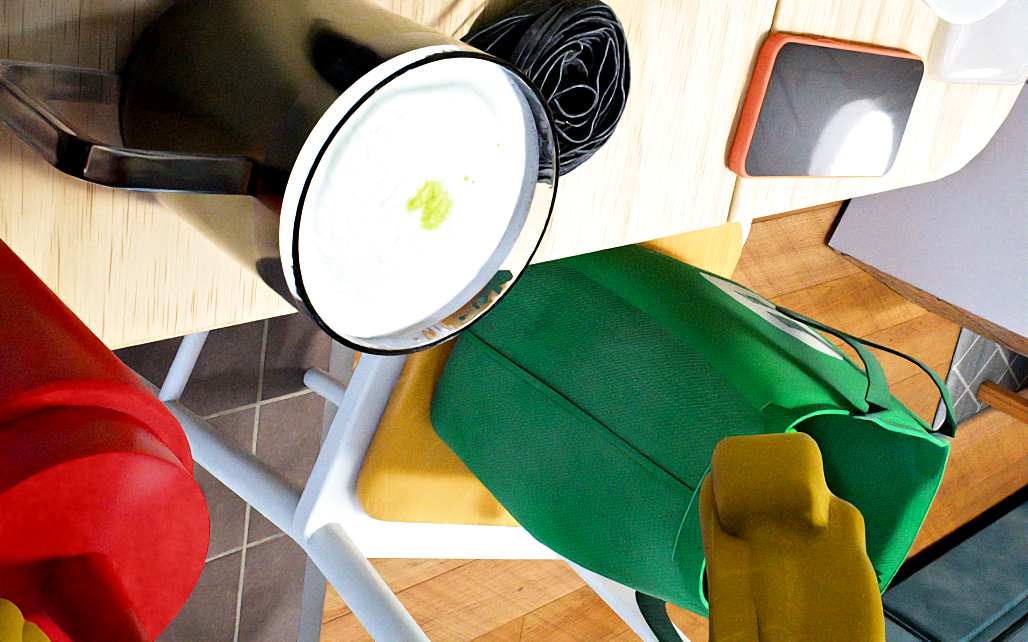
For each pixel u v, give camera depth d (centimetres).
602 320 82.8
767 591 15.3
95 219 36.0
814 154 61.6
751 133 57.0
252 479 95.6
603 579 111.3
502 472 83.7
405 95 30.5
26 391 18.8
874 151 65.9
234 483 96.6
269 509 93.4
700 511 17.3
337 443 89.2
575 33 44.8
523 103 33.4
